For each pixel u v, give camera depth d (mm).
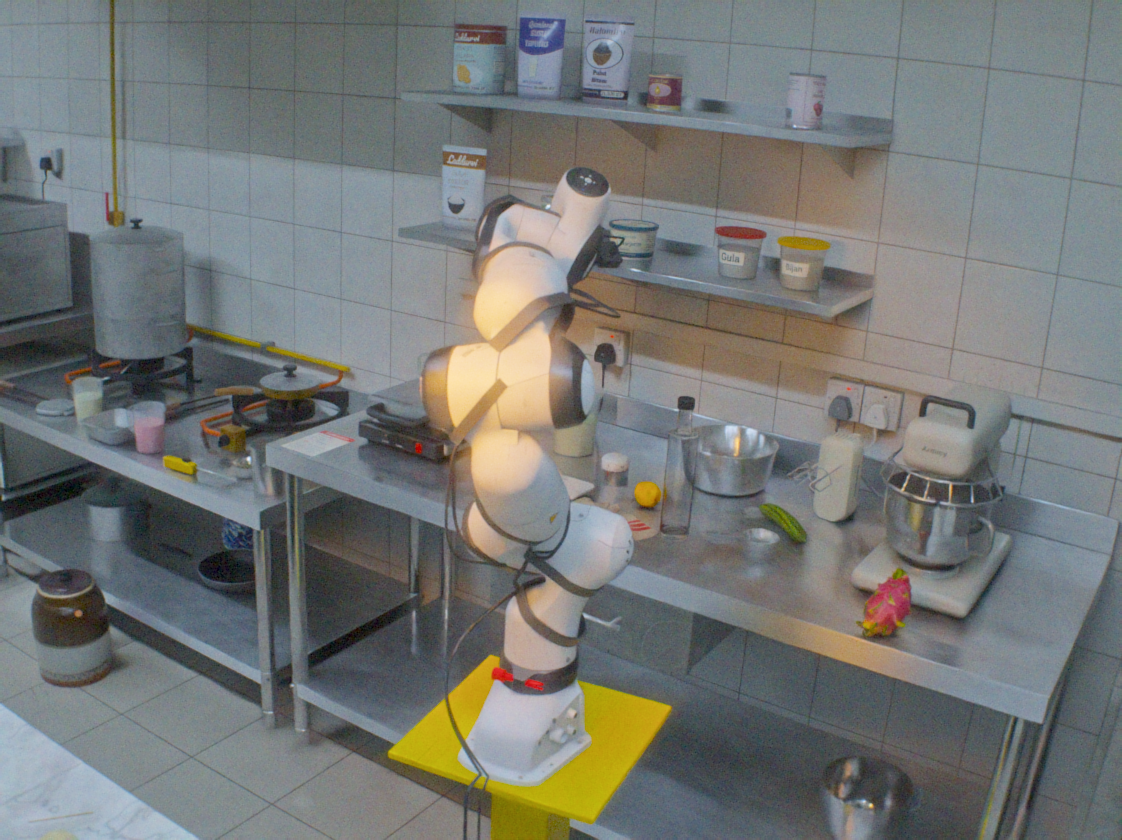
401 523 3532
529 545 1578
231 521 3586
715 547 2303
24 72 4126
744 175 2642
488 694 1768
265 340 3682
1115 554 2360
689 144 2700
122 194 3935
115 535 3654
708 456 2521
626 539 1660
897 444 2590
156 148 3775
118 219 3927
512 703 1716
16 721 1578
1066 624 2040
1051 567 2276
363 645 3119
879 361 2568
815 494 2466
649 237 2646
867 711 2791
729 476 2523
